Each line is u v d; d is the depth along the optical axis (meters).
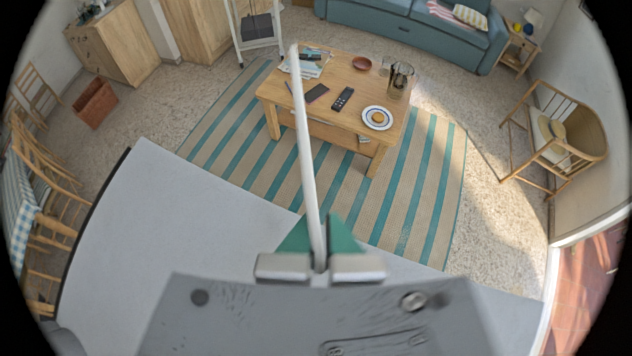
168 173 0.556
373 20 1.996
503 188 1.401
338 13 2.083
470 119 1.681
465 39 1.681
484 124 1.664
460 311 0.057
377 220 1.315
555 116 1.450
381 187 1.407
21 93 1.191
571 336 0.752
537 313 0.368
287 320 0.060
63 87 1.962
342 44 2.065
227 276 0.449
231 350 0.050
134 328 0.370
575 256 1.092
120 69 1.588
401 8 1.750
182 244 0.475
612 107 0.639
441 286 0.067
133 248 0.462
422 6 1.757
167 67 1.980
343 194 1.387
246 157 1.496
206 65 1.950
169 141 1.564
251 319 0.059
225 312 0.061
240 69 1.899
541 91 1.739
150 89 1.842
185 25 1.569
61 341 0.240
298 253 0.091
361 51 2.019
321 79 1.218
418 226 1.294
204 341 0.051
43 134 1.687
